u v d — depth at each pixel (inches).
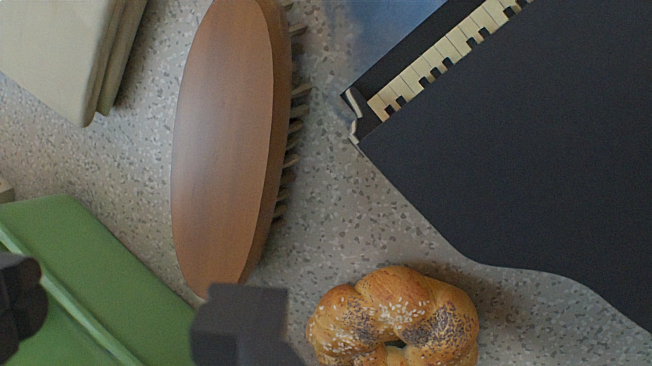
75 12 7.27
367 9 6.75
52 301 12.50
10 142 10.87
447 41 5.18
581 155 3.79
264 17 5.80
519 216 4.19
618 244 3.93
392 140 4.36
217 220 7.25
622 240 3.90
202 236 7.49
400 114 4.25
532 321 7.64
